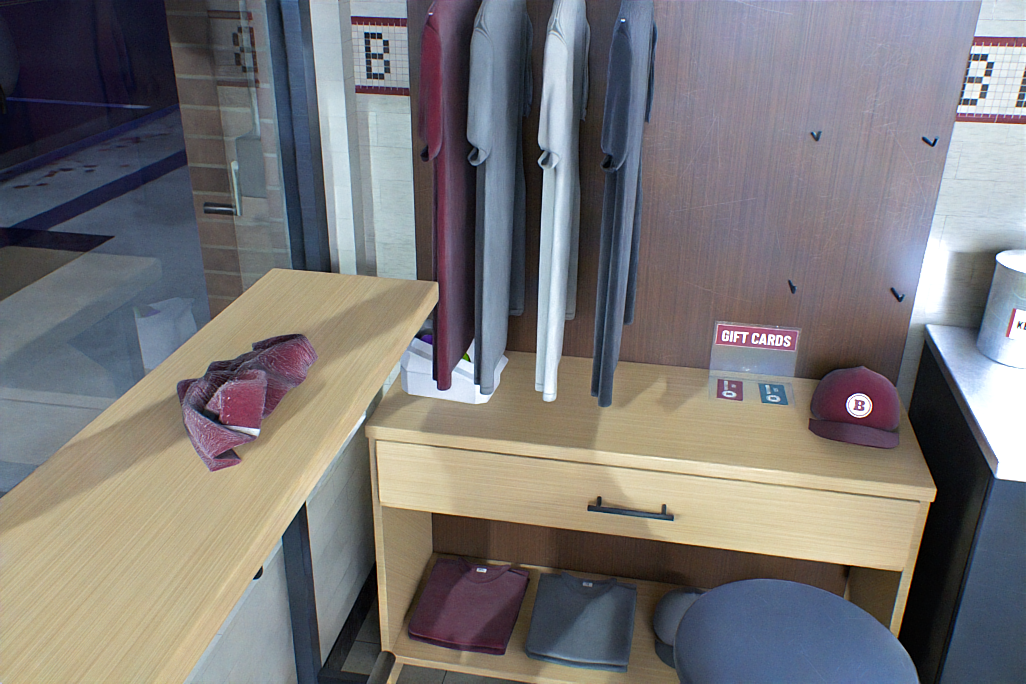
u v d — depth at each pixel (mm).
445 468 1896
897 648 1307
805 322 2044
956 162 1873
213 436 1092
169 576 911
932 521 1859
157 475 1067
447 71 1545
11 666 807
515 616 2244
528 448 1837
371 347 1374
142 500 1024
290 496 1039
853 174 1893
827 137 1872
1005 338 1819
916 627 1907
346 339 1398
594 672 2130
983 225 1915
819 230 1953
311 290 1569
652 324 2112
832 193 1916
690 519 1839
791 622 1353
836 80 1824
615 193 1544
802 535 1807
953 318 2007
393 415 1924
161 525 984
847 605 1384
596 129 1949
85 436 1142
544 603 2282
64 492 1036
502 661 2157
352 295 1551
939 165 1856
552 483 1864
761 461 1785
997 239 1921
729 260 2016
